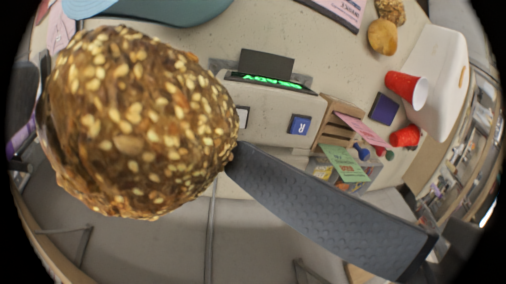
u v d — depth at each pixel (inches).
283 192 2.75
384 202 19.17
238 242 12.79
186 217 13.89
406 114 14.06
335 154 11.04
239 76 7.23
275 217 16.15
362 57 10.48
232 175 3.65
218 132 2.43
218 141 2.53
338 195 2.13
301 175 2.63
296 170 2.85
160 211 2.54
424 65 8.15
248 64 9.44
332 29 9.33
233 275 9.64
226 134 2.67
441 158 31.37
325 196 2.24
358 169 9.85
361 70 11.08
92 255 5.30
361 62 10.71
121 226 10.00
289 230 14.79
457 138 24.54
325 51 10.22
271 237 13.82
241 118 6.99
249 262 11.06
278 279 9.71
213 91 2.43
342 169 9.42
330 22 9.04
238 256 11.46
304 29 9.33
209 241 11.85
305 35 9.57
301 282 9.16
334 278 9.41
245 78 7.15
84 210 8.66
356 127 8.84
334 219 2.02
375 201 19.42
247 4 8.21
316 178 2.60
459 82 4.70
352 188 18.00
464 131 22.34
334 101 10.11
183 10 4.88
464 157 40.25
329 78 11.33
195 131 2.06
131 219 11.24
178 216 13.70
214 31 8.97
